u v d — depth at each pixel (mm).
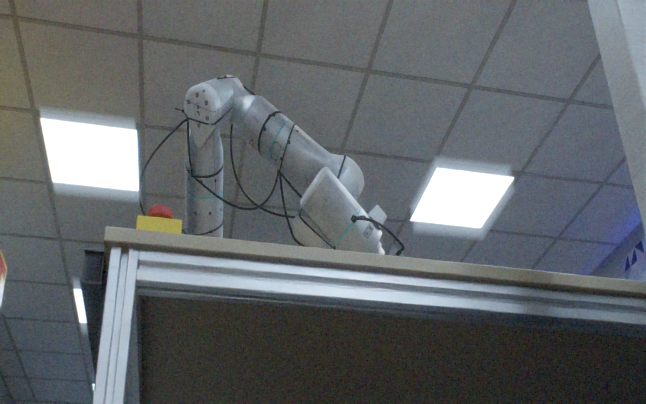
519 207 4574
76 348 6126
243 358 1219
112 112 3747
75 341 6011
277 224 4654
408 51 3458
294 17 3268
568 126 3943
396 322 1122
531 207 4578
